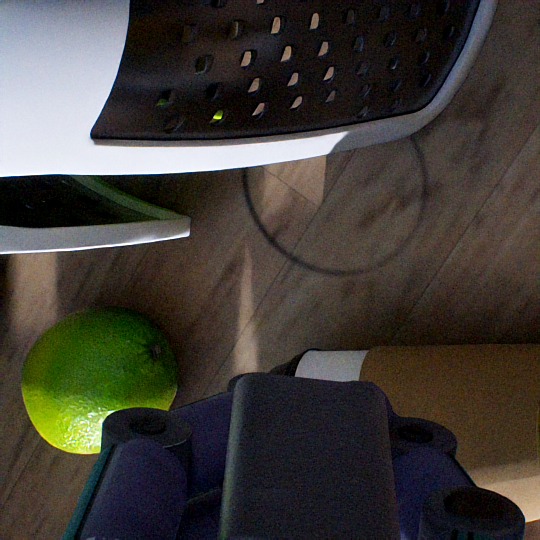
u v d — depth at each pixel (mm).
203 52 326
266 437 125
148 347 479
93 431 477
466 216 456
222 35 329
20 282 526
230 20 329
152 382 476
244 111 357
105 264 511
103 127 317
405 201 462
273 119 372
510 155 445
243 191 483
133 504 168
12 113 291
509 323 461
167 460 181
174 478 180
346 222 472
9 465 552
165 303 506
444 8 440
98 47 295
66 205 454
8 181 445
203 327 503
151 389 476
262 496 115
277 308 490
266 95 359
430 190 458
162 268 502
